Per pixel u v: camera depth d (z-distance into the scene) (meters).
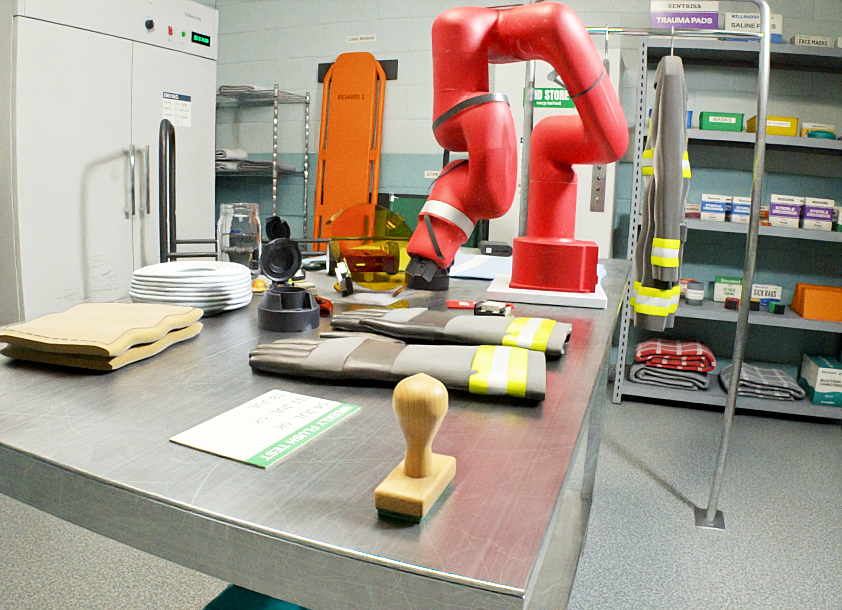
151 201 2.792
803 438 2.691
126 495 0.368
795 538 1.859
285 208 4.119
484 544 0.326
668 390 3.069
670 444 2.650
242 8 3.988
